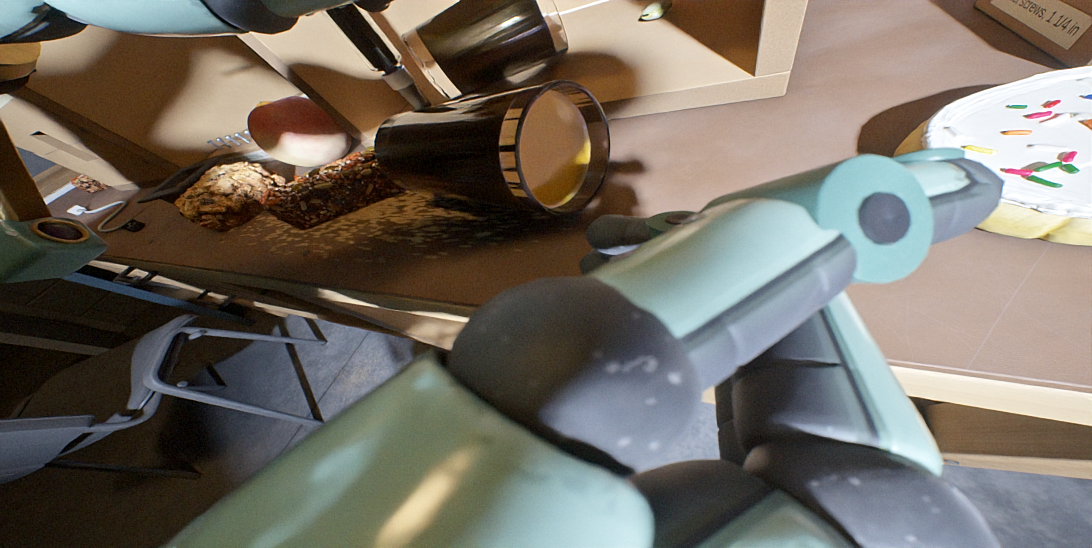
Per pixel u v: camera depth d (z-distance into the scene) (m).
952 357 0.094
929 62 0.169
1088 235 0.095
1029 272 0.101
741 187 0.157
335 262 0.230
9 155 0.100
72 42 0.402
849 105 0.168
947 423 0.470
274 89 0.578
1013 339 0.092
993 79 0.149
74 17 0.077
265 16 0.074
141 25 0.075
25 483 1.459
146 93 0.456
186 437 1.320
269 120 0.294
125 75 0.439
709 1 0.268
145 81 0.454
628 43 0.267
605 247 0.074
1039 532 0.552
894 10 0.206
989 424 0.401
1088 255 0.099
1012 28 0.162
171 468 1.244
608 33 0.295
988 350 0.092
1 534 1.311
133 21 0.073
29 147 0.531
